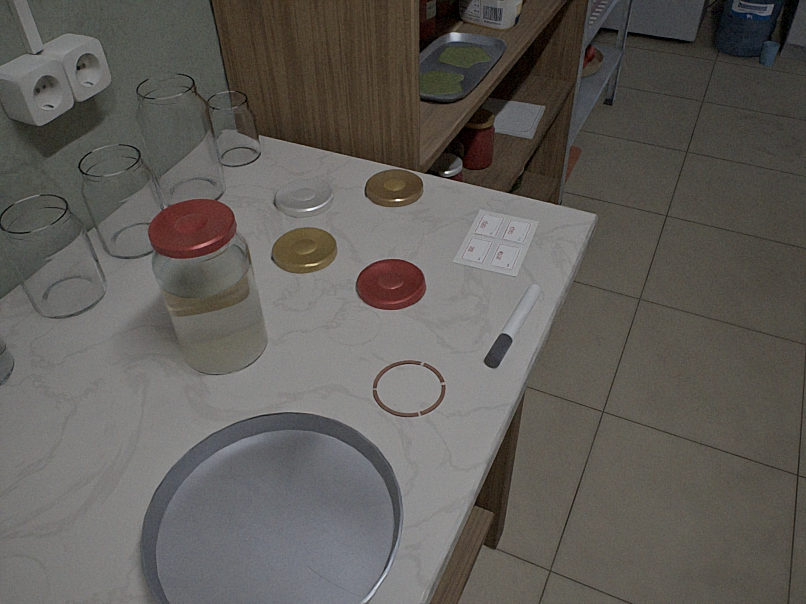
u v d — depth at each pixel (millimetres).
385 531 616
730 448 1709
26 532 625
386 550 602
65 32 852
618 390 1856
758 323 2028
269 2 1020
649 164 2684
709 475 1654
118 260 917
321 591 576
